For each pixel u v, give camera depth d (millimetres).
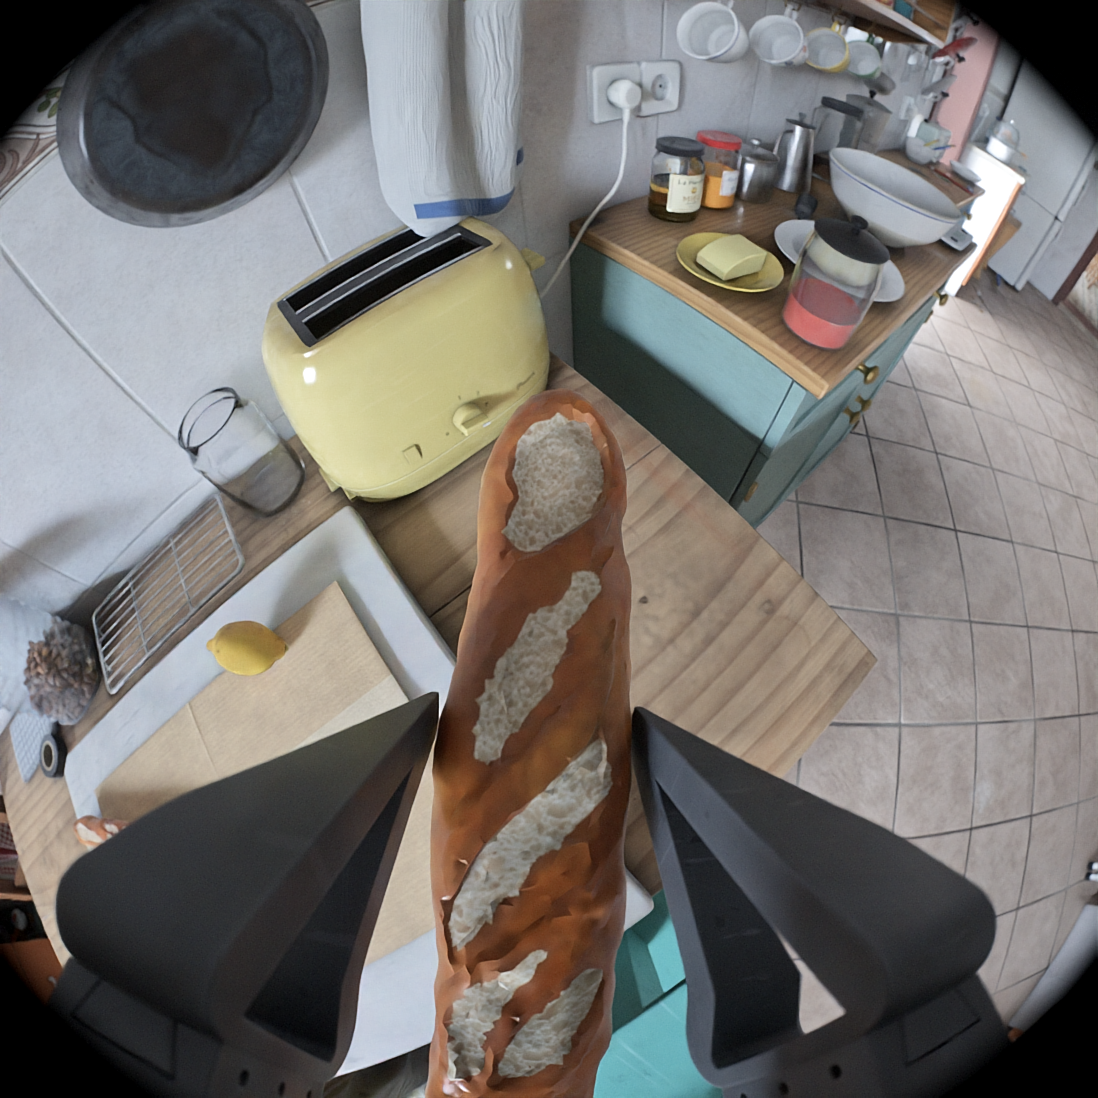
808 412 544
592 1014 60
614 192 498
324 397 325
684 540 429
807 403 517
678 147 433
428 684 360
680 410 645
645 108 431
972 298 1765
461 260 330
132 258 247
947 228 422
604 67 354
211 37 126
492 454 113
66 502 337
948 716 985
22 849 290
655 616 402
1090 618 1006
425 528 453
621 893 72
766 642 384
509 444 111
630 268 523
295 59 183
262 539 463
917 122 774
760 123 556
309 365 306
